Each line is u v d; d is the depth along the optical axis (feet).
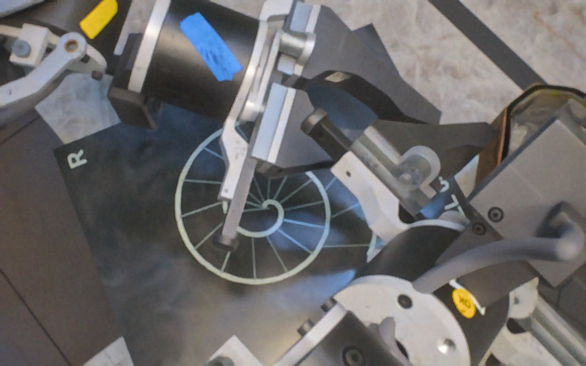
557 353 1.117
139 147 1.939
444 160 1.294
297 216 1.885
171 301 1.825
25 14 1.258
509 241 0.836
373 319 0.975
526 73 2.001
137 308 1.820
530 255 0.796
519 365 1.108
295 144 1.365
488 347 1.017
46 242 4.645
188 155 1.933
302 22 1.422
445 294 0.955
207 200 1.898
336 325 0.838
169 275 1.843
